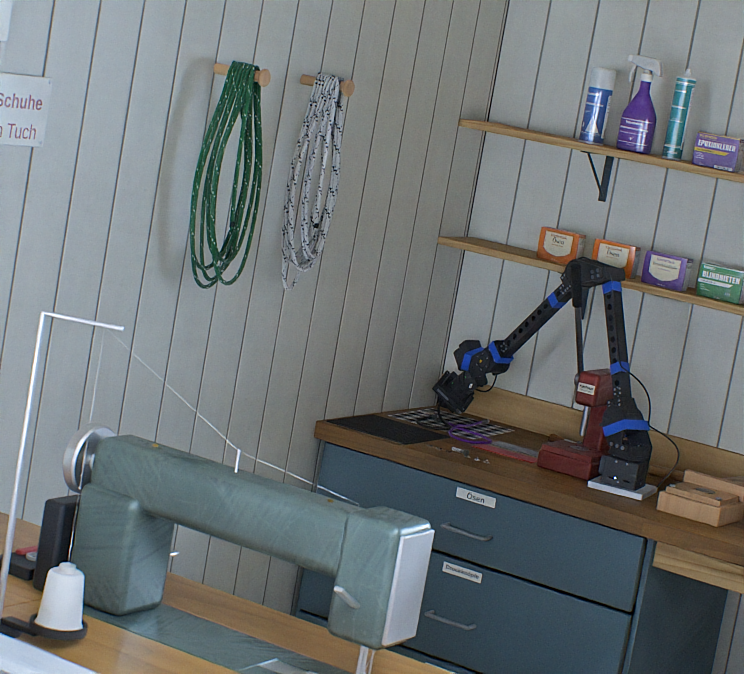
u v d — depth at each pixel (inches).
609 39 219.39
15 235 165.87
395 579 134.98
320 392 210.29
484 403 227.53
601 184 219.96
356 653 148.24
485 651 201.45
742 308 204.21
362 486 208.21
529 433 223.35
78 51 167.43
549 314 210.42
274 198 195.68
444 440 211.17
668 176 216.37
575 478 203.67
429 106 216.11
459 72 219.79
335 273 207.73
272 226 196.42
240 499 140.98
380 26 204.74
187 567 196.92
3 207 163.94
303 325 204.83
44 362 172.40
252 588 207.52
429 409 226.94
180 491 143.60
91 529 147.07
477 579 201.64
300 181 198.77
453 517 202.86
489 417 227.26
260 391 200.90
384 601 135.21
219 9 182.04
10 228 165.18
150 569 148.09
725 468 213.10
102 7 168.74
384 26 205.36
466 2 217.82
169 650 141.52
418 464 203.69
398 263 217.79
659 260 210.16
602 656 194.93
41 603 137.75
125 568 145.91
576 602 196.18
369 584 135.57
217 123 180.73
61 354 174.04
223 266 184.83
